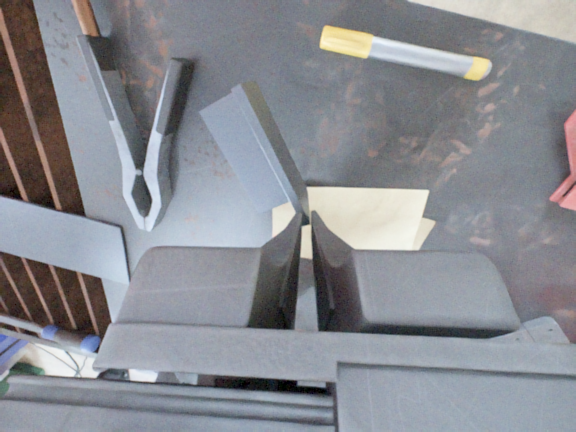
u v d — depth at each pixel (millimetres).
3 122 309
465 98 225
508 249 295
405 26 206
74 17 236
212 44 231
